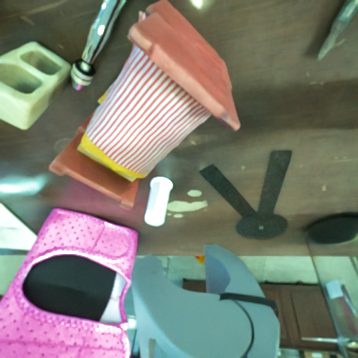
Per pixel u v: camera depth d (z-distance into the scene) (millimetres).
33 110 152
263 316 117
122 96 126
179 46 114
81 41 178
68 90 212
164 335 110
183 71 102
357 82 181
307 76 181
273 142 233
